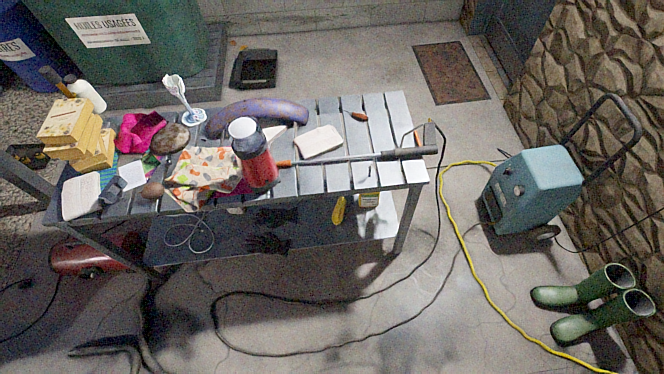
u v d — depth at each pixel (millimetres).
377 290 1809
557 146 1680
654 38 1355
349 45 2934
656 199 1422
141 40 2162
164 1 2028
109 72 2328
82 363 1621
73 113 1152
